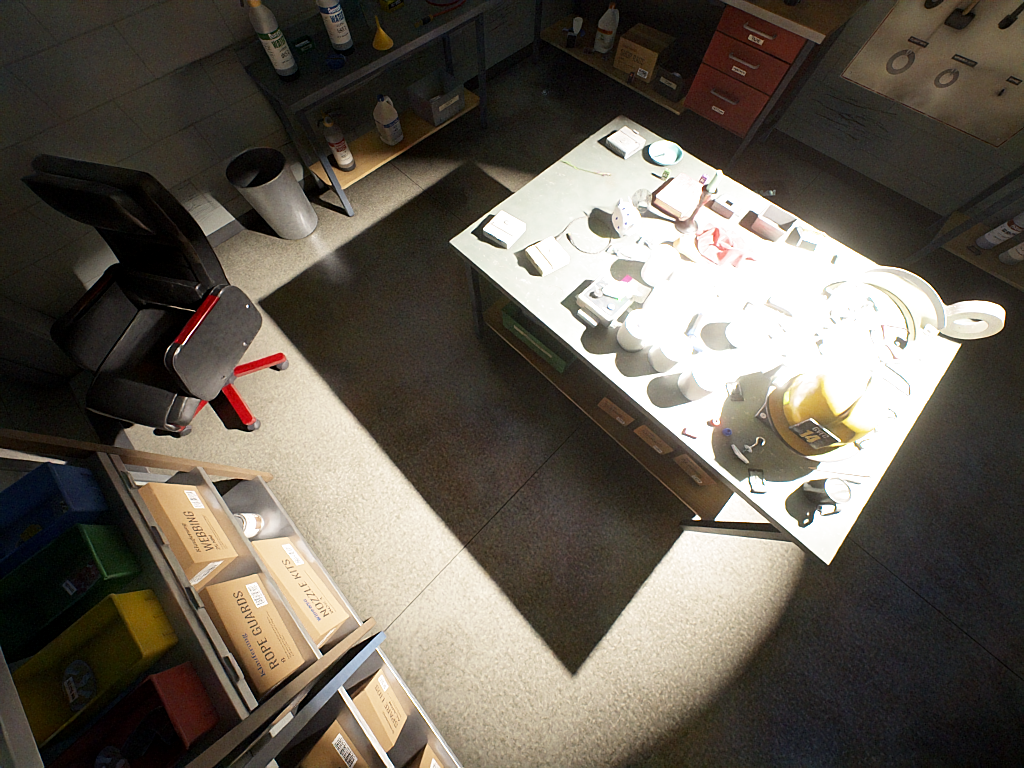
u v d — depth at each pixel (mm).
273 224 2368
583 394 1865
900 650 1611
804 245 1414
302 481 1900
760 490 1059
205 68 1870
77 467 1021
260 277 2396
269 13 1678
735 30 2134
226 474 1598
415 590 1709
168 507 1200
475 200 2646
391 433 1994
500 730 1514
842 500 994
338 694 1153
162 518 1170
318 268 2421
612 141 1594
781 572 1729
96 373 1627
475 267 1408
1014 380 2093
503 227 1410
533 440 1975
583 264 1385
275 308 2304
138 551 972
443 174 2748
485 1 2194
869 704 1540
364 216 2593
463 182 2715
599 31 2884
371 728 1267
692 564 1744
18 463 1297
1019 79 1886
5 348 1820
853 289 1335
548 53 3331
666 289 1216
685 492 1681
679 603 1683
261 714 884
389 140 2544
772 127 2736
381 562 1754
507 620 1661
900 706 1537
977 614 1661
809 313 1292
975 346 2176
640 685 1569
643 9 2889
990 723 1514
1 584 857
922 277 2368
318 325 2256
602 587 1709
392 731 1291
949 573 1724
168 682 800
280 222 2345
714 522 1530
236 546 1317
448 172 2756
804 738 1499
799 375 1073
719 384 1085
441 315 2278
